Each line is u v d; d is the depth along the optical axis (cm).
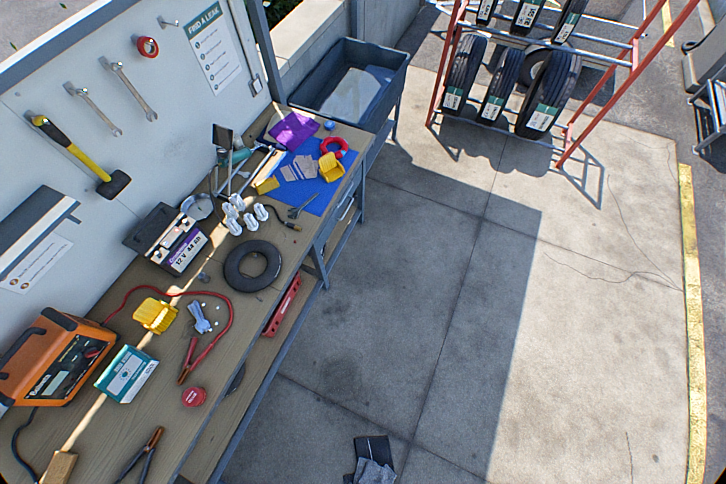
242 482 164.8
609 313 209.2
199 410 103.7
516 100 312.5
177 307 120.5
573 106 309.1
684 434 175.1
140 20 97.9
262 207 130.5
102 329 107.0
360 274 222.4
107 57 93.3
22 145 82.3
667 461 169.0
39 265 97.0
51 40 77.7
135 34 98.0
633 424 178.0
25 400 88.3
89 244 109.9
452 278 221.1
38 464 95.6
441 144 282.7
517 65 230.0
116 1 87.7
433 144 282.7
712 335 202.2
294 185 148.5
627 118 301.3
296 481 165.2
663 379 189.4
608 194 256.9
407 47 355.7
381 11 282.3
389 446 172.4
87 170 100.2
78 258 108.0
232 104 149.9
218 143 128.7
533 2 183.4
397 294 215.4
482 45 236.0
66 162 93.7
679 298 214.2
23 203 86.7
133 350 107.6
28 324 100.4
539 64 303.0
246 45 143.6
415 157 275.1
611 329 204.1
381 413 180.8
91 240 110.0
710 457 168.9
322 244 168.1
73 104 89.8
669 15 396.5
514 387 187.5
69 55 84.5
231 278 123.3
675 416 179.7
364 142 162.4
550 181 263.1
